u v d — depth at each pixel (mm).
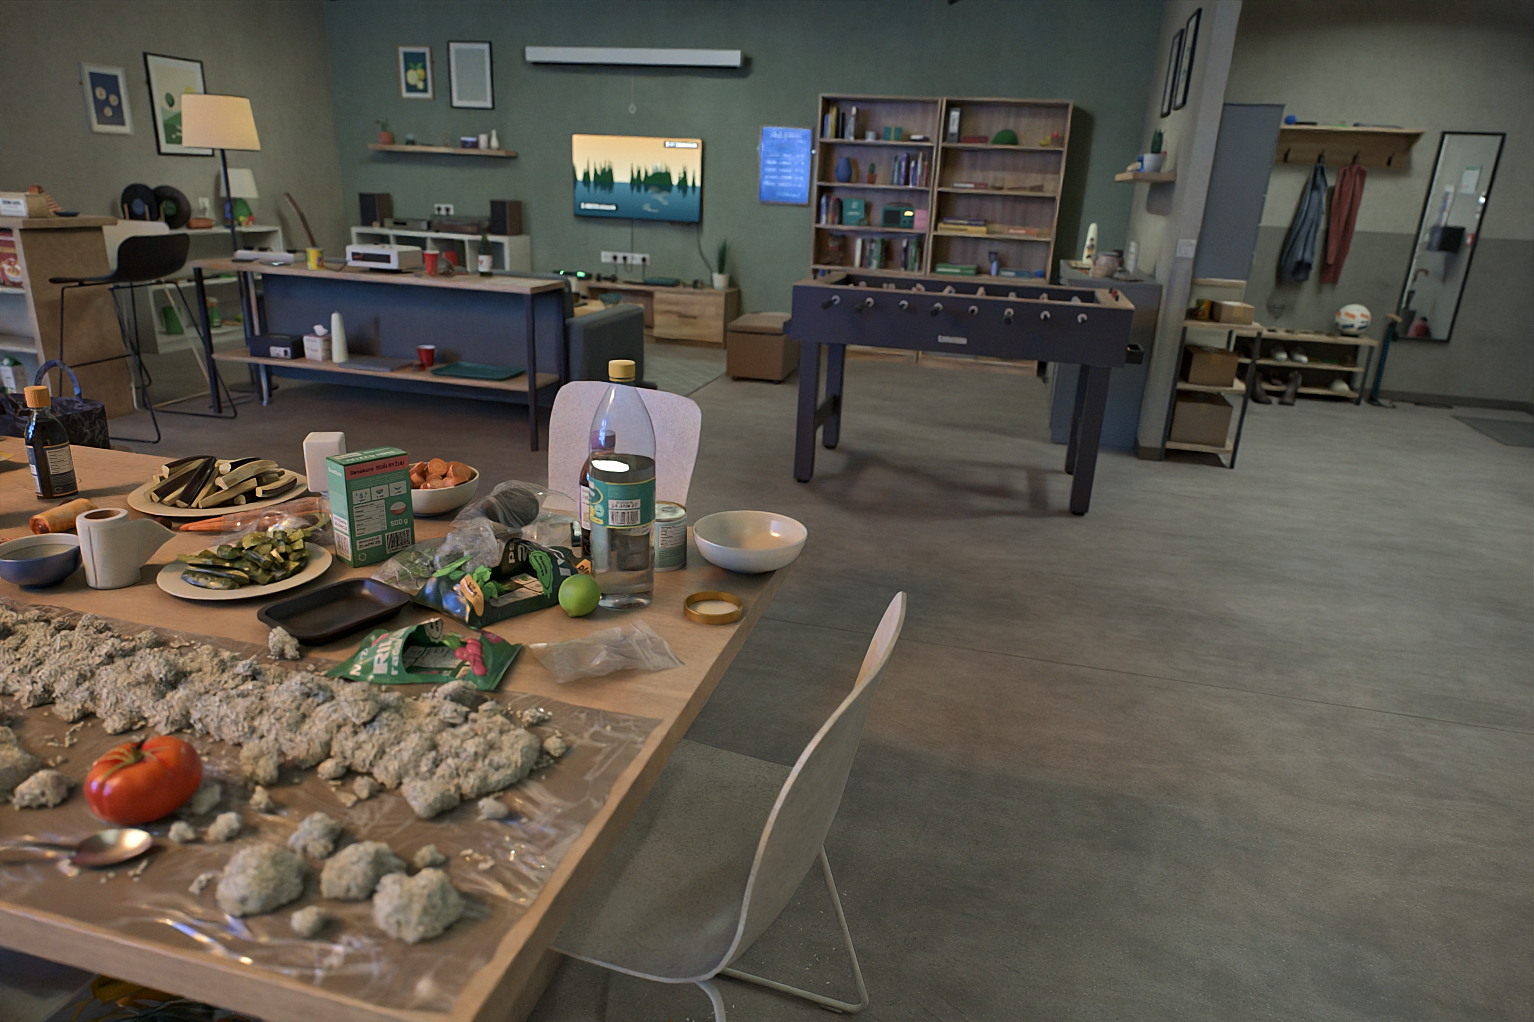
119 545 1308
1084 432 4112
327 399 5643
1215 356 4992
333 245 8728
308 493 1731
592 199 8107
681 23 7576
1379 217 6816
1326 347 7150
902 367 7511
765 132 7657
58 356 4692
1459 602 3497
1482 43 6372
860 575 3478
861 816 2152
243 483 1622
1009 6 6983
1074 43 6953
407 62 8206
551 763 978
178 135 6999
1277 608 3368
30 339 4862
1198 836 2140
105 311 4905
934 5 7101
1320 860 2081
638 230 8170
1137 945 1820
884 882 1952
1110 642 3050
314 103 8284
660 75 7737
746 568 1425
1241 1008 1689
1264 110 4591
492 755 945
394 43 8198
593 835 876
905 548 3758
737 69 7578
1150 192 6158
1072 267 5873
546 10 7802
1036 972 1745
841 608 3200
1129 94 6965
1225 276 4849
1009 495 4476
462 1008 690
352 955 730
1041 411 6230
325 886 778
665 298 7865
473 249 8272
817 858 2012
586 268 8388
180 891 785
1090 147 7132
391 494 1439
